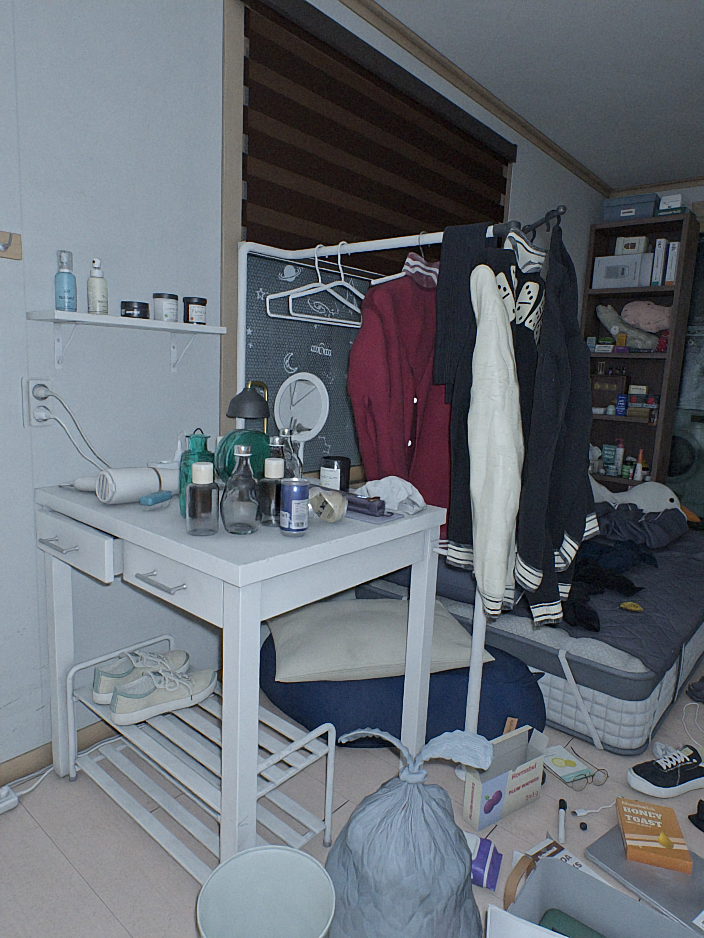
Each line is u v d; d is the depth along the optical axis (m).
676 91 2.591
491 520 1.256
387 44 2.192
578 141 3.188
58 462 1.500
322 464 1.508
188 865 1.224
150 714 1.391
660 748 1.736
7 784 1.498
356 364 1.419
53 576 1.443
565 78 2.522
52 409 1.455
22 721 1.522
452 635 1.705
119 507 1.285
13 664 1.485
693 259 3.675
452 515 1.308
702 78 2.471
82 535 1.243
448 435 1.703
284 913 1.034
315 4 1.914
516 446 1.242
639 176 3.691
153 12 1.523
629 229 3.783
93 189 1.472
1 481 1.406
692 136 3.056
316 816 1.446
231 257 1.788
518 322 1.334
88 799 1.468
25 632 1.497
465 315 1.465
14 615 1.471
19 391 1.408
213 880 0.965
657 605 2.172
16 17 1.298
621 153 3.329
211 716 1.834
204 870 1.213
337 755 1.677
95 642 1.644
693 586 2.391
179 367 1.723
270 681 1.838
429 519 1.361
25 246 1.375
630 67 2.410
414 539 1.371
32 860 1.284
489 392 1.234
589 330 3.983
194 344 1.750
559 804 1.507
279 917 1.036
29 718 1.535
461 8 2.070
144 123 1.546
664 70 2.421
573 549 1.234
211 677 1.506
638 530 2.897
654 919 1.056
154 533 1.106
